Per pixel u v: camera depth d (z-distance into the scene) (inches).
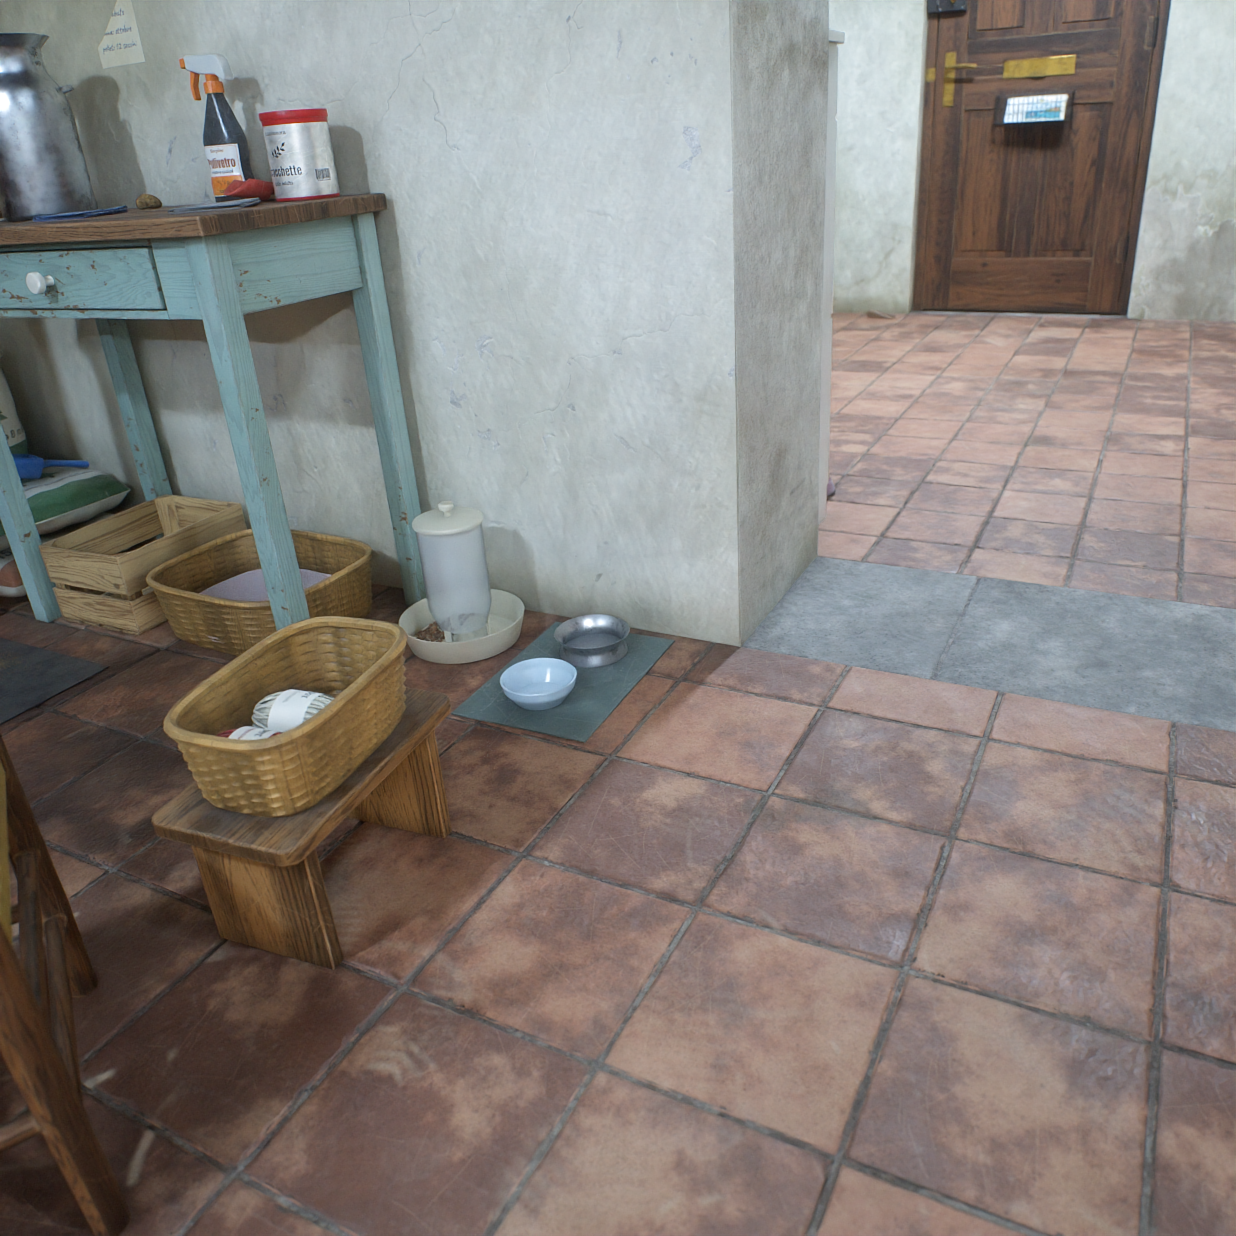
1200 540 82.04
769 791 55.17
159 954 46.48
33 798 58.92
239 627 72.21
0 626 82.35
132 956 46.46
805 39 63.67
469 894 48.95
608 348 65.49
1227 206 155.74
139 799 58.17
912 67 167.98
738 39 54.76
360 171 68.52
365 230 67.59
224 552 83.57
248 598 79.03
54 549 78.84
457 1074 39.39
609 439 68.39
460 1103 38.17
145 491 90.00
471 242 66.78
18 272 65.43
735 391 62.68
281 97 68.98
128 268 60.43
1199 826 49.80
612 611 74.57
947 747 57.62
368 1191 35.10
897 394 131.74
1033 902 45.83
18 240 62.67
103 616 79.80
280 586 66.11
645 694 65.35
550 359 67.87
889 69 169.71
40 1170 36.52
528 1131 36.89
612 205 61.19
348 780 44.54
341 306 74.28
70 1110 31.54
